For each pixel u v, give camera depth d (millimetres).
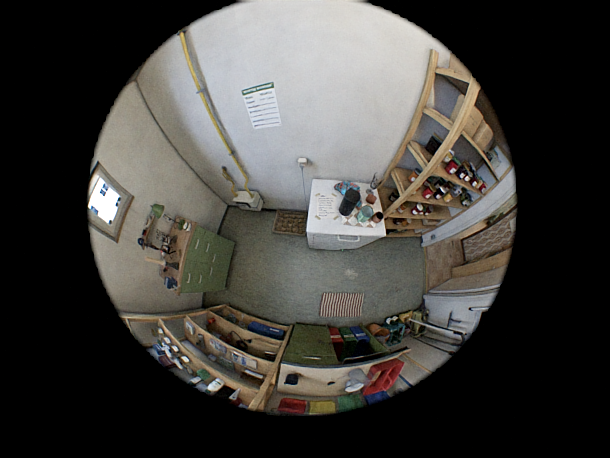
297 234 1540
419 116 330
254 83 383
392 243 1382
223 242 1263
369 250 1389
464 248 824
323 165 911
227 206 1896
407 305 832
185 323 342
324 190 925
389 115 436
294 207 1642
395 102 353
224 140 707
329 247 1268
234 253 1501
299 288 1229
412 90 240
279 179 1142
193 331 312
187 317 390
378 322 819
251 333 616
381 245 1397
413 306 785
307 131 664
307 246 1512
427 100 221
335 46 181
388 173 794
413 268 1110
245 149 831
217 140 735
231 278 1299
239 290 1211
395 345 412
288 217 1756
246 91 421
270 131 683
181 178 926
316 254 1447
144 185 442
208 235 1017
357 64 244
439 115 196
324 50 212
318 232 758
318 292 1185
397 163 718
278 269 1373
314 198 893
